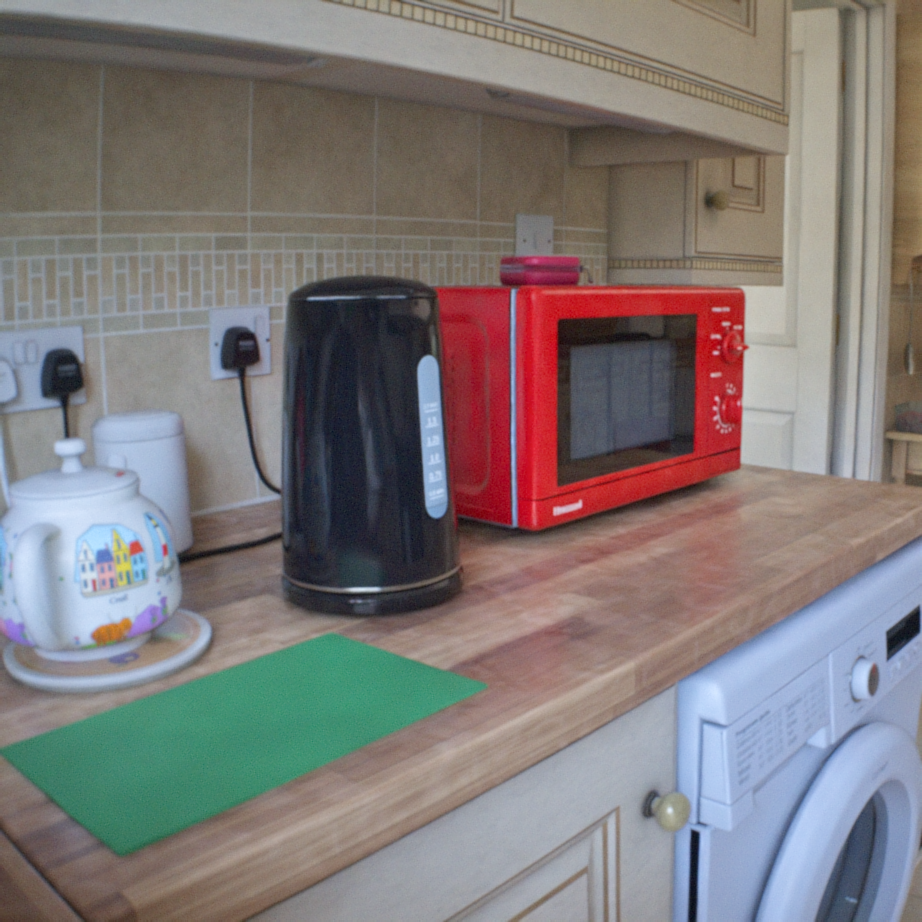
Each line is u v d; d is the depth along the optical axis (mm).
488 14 875
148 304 1023
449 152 1383
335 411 760
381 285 773
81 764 507
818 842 992
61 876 402
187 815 469
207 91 1037
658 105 1125
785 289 2928
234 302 1122
